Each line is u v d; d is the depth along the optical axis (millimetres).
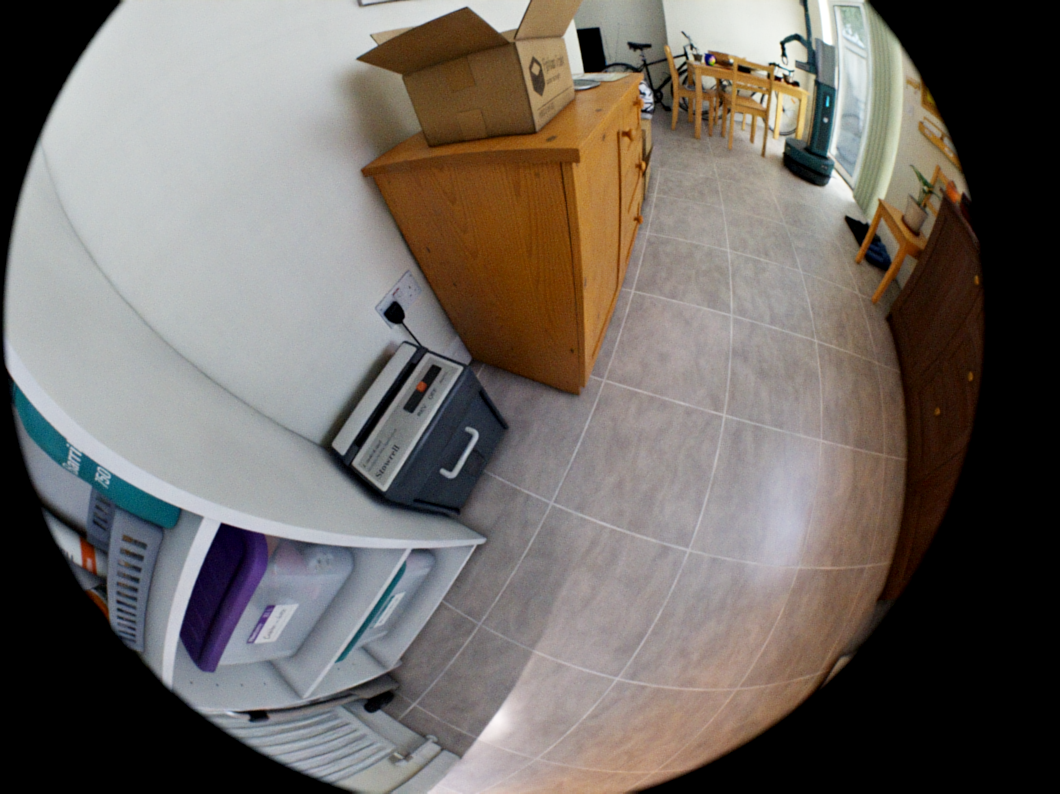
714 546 524
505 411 988
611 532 657
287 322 527
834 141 1322
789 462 566
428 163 469
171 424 162
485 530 748
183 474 126
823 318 780
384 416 595
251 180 384
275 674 173
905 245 365
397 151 563
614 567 589
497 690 386
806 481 498
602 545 640
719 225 1285
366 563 380
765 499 539
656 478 715
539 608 560
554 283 593
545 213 468
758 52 1487
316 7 305
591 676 372
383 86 540
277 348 516
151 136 181
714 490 628
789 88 1128
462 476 742
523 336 825
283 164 427
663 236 1332
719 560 490
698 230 1299
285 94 367
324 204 534
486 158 411
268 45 282
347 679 289
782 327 844
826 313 784
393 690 387
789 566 360
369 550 396
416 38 270
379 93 540
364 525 335
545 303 659
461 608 596
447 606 605
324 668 221
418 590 588
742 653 236
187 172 271
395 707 331
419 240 706
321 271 573
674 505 647
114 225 173
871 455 378
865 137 730
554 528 708
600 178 545
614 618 487
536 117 393
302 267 531
